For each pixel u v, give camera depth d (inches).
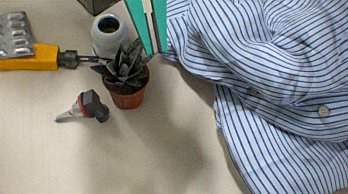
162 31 26.82
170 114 40.60
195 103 40.92
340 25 36.86
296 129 37.37
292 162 36.95
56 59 41.61
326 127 36.78
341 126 36.67
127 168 39.03
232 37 37.06
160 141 39.79
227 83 38.17
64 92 41.39
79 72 42.02
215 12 38.41
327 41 35.99
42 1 44.55
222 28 37.61
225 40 37.19
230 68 36.97
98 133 40.08
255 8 38.48
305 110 37.21
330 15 36.73
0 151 39.63
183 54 40.73
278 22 37.17
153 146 39.65
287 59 35.83
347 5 37.51
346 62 36.75
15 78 41.89
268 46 36.06
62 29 43.51
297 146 37.62
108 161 39.25
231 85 38.11
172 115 40.56
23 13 44.03
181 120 40.40
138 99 40.15
